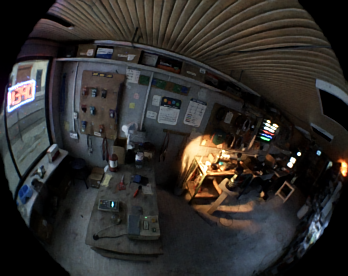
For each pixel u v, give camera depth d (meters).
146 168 1.275
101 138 1.585
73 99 1.216
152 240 0.556
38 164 0.742
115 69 1.254
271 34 0.284
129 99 1.468
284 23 0.156
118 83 1.325
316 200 1.131
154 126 1.709
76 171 1.634
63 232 0.554
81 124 1.392
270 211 1.886
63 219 0.734
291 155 3.447
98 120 1.447
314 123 0.953
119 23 0.554
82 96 1.244
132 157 1.331
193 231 1.406
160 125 1.723
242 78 1.262
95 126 1.468
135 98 1.480
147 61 1.153
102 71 1.214
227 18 0.340
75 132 1.425
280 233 1.151
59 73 0.947
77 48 0.825
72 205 1.039
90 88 1.239
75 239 0.602
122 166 1.166
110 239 0.449
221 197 1.611
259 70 0.779
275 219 1.603
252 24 0.297
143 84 1.422
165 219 1.527
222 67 1.178
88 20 0.406
